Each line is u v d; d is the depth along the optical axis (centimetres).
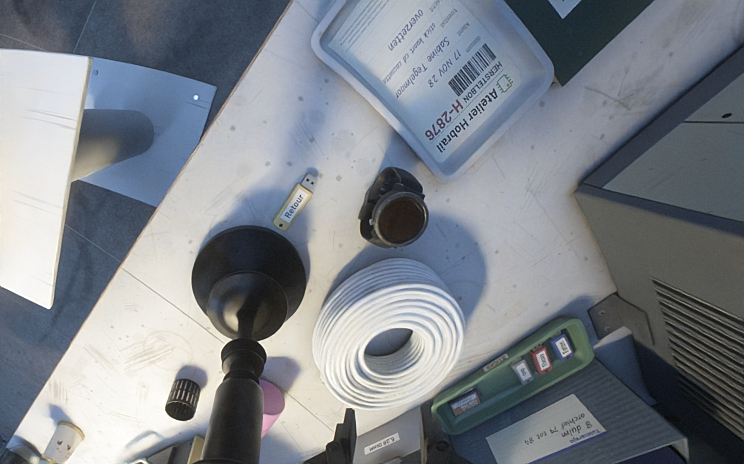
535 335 15.7
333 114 19.2
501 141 11.9
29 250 41.6
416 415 28.0
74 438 66.1
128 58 78.5
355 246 24.4
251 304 26.1
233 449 14.8
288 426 41.1
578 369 12.7
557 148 9.1
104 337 47.5
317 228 25.5
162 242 34.5
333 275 27.1
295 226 26.6
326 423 37.5
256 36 59.9
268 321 26.4
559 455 12.2
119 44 76.6
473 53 9.9
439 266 20.3
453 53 10.8
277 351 35.3
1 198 38.4
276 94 20.6
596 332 11.3
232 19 59.7
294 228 26.7
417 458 25.7
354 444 18.0
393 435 29.9
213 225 30.7
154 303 39.9
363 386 26.5
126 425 58.9
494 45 8.6
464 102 12.2
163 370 46.0
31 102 29.0
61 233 38.4
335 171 21.8
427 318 19.4
